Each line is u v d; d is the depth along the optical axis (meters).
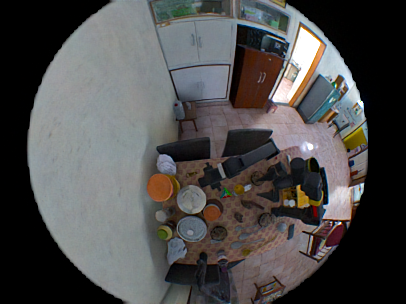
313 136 1.431
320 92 0.807
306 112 1.449
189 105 1.451
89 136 0.217
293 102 1.715
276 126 1.656
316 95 0.958
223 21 0.505
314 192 0.150
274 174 0.331
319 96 0.879
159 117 0.924
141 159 0.575
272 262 0.580
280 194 0.563
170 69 1.199
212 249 0.463
